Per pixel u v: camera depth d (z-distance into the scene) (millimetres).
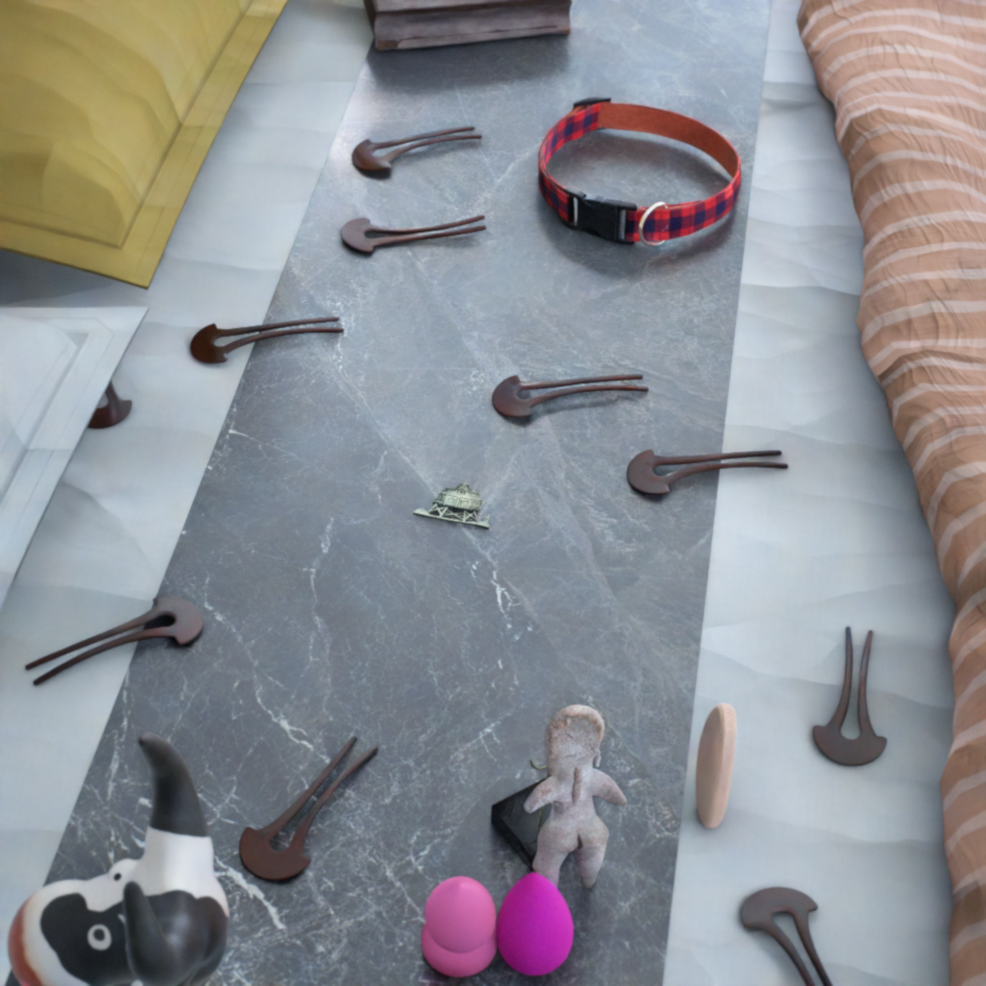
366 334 1443
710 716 1115
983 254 1401
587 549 1290
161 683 1196
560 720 1026
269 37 1738
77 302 1461
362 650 1220
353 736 1166
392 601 1251
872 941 1080
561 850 1068
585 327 1457
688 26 1772
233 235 1526
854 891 1103
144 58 1473
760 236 1547
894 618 1255
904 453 1291
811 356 1442
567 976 1057
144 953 730
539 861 1079
